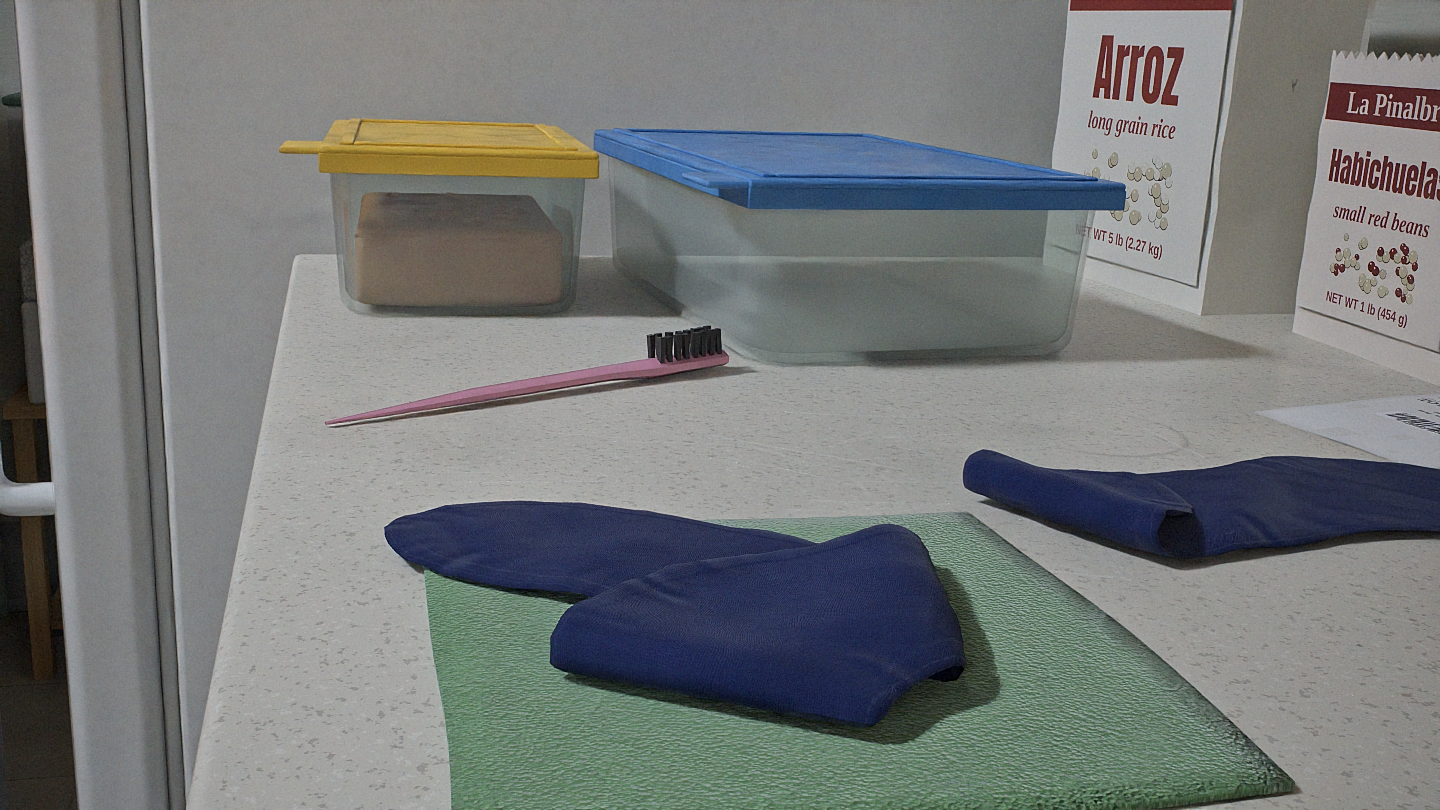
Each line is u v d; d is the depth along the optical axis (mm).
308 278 759
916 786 264
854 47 949
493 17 888
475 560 359
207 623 942
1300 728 299
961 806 258
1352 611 363
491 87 898
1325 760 286
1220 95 744
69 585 917
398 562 368
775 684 285
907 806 257
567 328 662
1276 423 547
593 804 253
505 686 297
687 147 712
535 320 677
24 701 2188
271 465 442
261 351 906
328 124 880
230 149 870
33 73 834
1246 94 741
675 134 798
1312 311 714
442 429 490
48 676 2261
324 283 747
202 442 911
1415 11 809
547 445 476
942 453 487
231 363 903
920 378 594
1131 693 306
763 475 454
